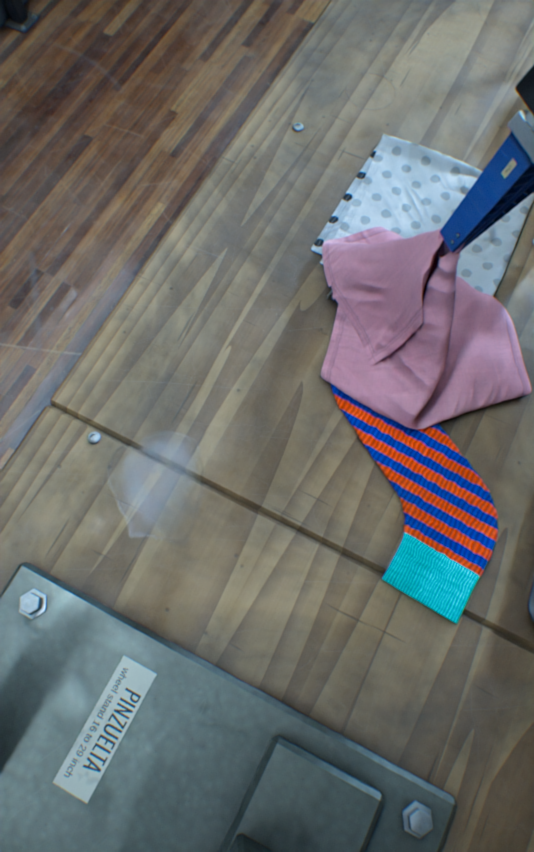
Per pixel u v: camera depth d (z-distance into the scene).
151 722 0.443
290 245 0.606
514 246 0.601
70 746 0.436
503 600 0.492
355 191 0.626
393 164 0.637
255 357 0.563
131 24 1.913
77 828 0.419
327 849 0.402
